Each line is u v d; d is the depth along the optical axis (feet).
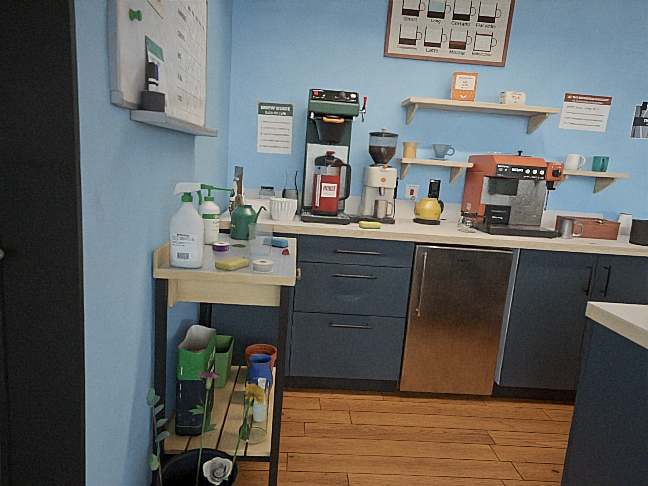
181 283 4.853
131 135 3.791
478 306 7.722
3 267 2.963
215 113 7.407
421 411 7.600
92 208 3.153
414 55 8.752
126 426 4.154
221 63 7.684
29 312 3.028
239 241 6.209
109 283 3.529
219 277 4.528
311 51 8.709
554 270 7.672
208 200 5.790
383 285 7.557
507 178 7.896
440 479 5.996
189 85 5.407
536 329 7.860
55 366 3.108
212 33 6.813
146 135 4.156
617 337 3.637
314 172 7.899
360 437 6.750
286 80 8.783
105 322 3.506
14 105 2.782
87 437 3.344
